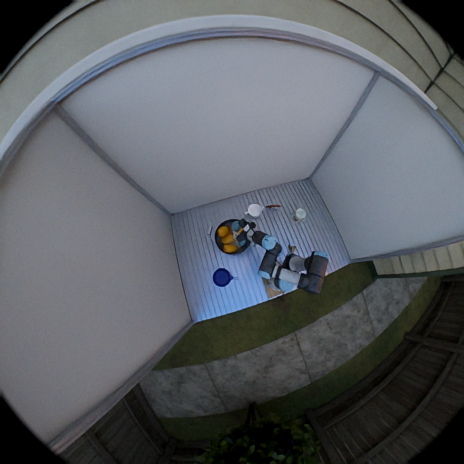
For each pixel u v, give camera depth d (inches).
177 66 9.37
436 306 45.81
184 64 9.41
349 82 13.32
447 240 9.74
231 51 9.18
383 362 45.00
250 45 8.72
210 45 8.07
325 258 19.25
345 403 35.84
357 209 29.59
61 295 6.72
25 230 4.52
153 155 20.01
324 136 26.47
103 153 14.93
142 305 17.44
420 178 12.70
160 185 27.39
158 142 18.19
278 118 20.29
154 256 25.64
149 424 31.74
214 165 27.59
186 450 26.64
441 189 9.51
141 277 19.63
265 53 9.82
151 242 26.02
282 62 11.06
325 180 37.85
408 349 39.77
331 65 10.93
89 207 12.42
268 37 7.83
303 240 37.99
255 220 40.29
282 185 43.54
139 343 13.52
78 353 5.86
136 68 7.74
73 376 4.24
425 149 10.03
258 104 17.09
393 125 13.56
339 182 32.76
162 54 7.51
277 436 20.90
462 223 6.88
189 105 14.60
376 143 18.59
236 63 10.72
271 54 9.97
